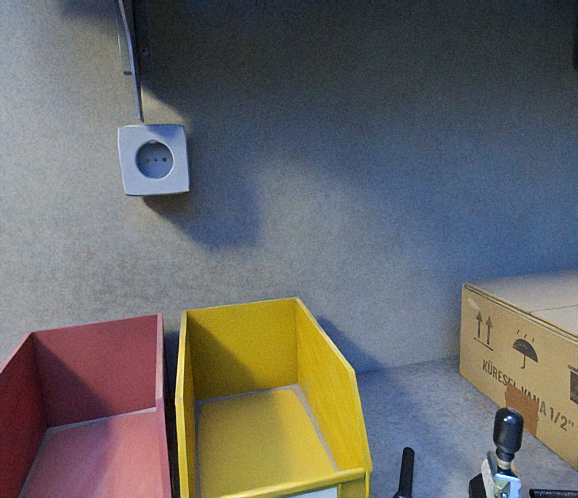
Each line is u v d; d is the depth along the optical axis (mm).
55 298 508
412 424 494
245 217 544
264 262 560
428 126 581
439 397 544
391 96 561
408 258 609
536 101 613
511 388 492
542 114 619
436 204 605
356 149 563
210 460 439
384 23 542
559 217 658
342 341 608
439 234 614
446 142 591
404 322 626
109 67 478
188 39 492
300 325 531
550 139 630
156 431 491
